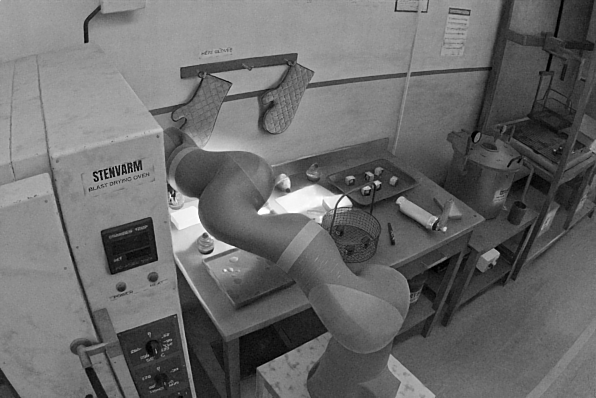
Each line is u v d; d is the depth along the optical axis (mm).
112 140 670
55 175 635
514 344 2231
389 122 2233
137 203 754
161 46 1388
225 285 1388
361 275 1011
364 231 1680
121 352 785
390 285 980
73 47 1125
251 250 1039
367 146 2166
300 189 1890
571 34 2866
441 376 2054
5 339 649
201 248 1483
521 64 2610
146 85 1433
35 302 658
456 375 2058
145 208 769
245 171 1047
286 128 1812
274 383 1224
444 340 2257
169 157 1202
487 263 2065
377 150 2225
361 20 1795
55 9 1106
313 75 1815
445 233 1719
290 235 1005
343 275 972
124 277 817
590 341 2225
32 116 728
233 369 1391
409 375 1275
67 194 663
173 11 1344
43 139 655
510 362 2123
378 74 2016
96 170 675
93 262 758
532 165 2386
